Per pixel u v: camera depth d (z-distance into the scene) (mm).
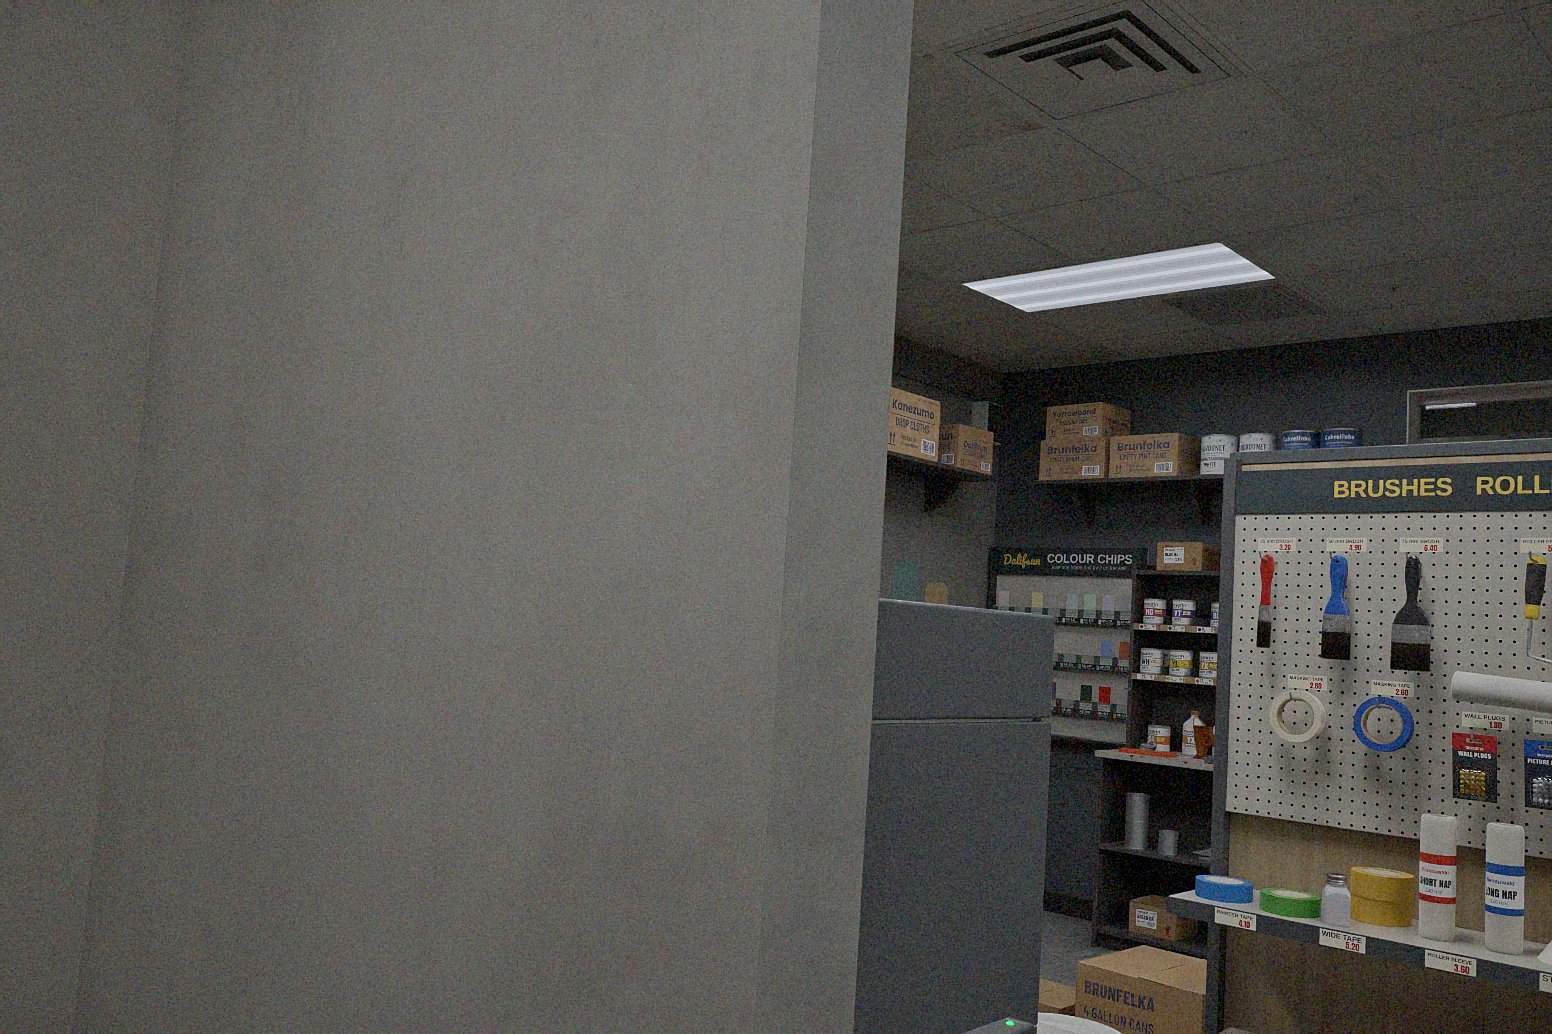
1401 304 5393
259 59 1754
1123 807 6151
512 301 1282
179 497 1769
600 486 1155
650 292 1139
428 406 1365
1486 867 2392
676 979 1021
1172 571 6153
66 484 1813
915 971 1309
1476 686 2513
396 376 1416
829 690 1031
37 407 1787
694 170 1117
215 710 1621
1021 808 1460
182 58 1940
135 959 1697
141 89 1896
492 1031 1172
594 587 1145
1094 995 3322
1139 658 6292
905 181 4330
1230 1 3006
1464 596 2637
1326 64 3290
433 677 1301
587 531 1161
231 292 1730
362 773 1371
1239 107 3579
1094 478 6405
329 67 1610
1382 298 5324
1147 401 6630
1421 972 2639
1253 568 2940
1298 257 4863
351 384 1481
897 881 1289
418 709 1312
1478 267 4840
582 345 1197
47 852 1789
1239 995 2882
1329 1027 2747
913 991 1306
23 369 1775
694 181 1116
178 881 1637
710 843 1013
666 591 1081
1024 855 1463
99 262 1850
